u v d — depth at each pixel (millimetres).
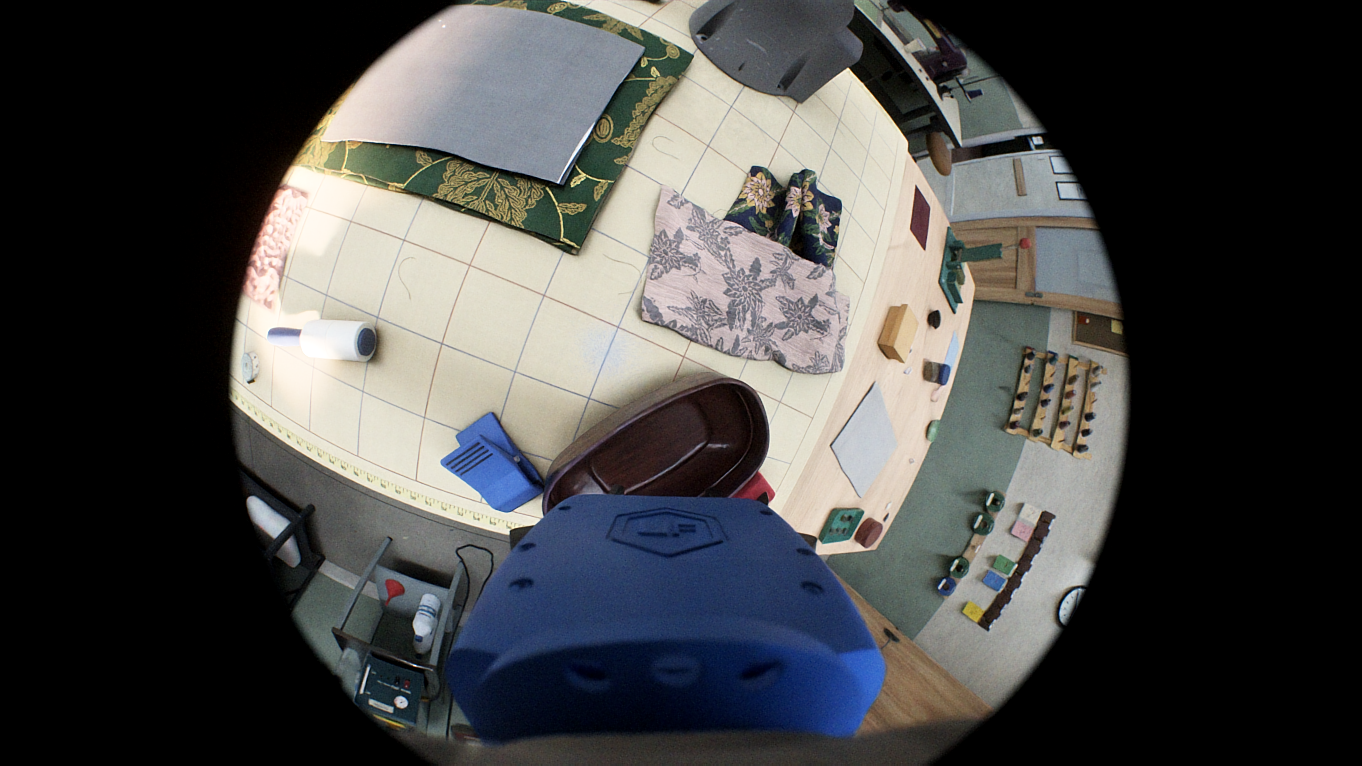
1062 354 936
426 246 241
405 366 263
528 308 307
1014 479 1121
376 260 217
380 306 233
